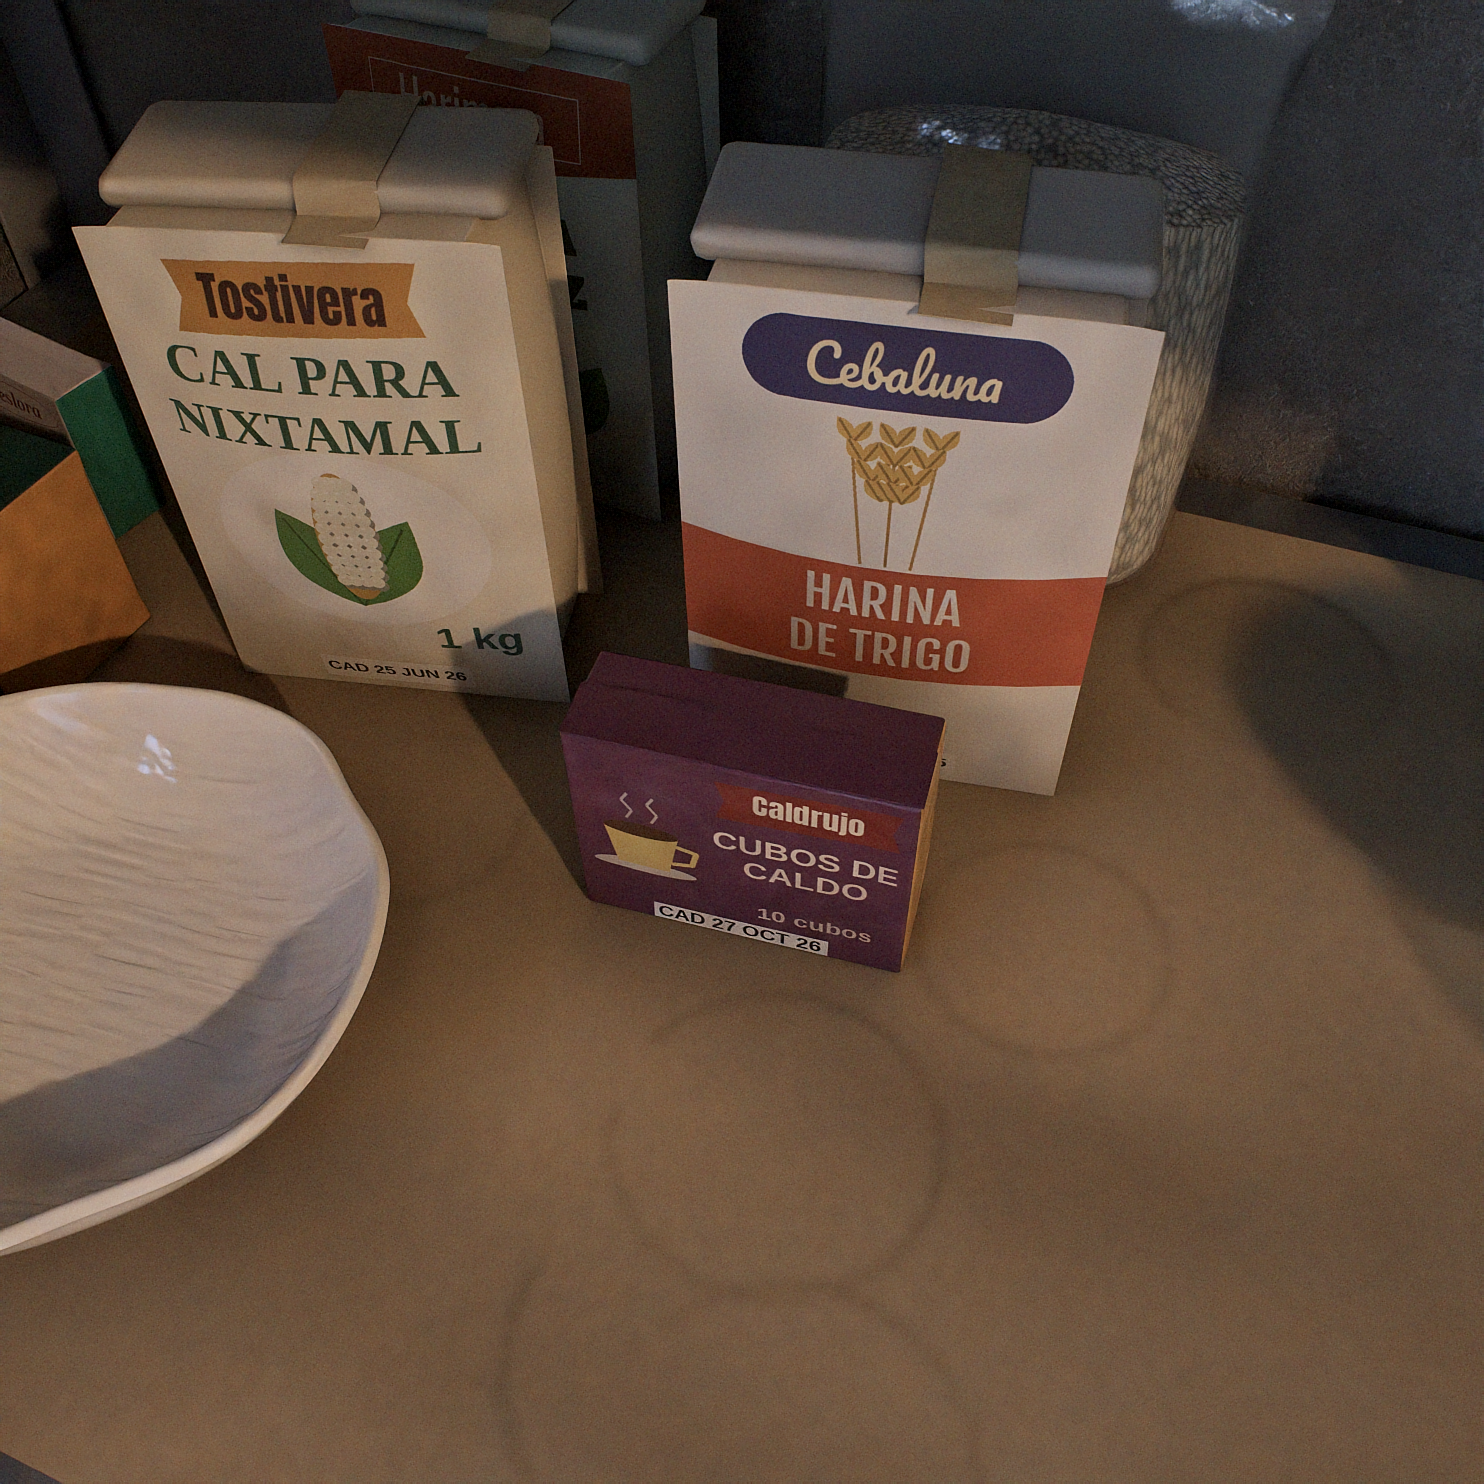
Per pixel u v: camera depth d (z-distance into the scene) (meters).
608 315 0.427
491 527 0.375
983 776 0.402
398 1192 0.327
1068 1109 0.338
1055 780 0.397
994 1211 0.321
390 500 0.367
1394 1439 0.286
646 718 0.331
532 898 0.382
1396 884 0.380
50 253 0.611
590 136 0.386
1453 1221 0.317
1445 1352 0.297
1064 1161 0.329
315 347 0.337
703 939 0.373
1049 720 0.378
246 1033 0.345
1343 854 0.387
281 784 0.377
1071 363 0.295
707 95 0.418
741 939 0.372
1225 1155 0.329
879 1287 0.310
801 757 0.322
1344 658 0.438
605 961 0.369
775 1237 0.318
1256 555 0.471
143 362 0.352
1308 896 0.378
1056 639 0.353
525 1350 0.302
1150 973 0.363
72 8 0.540
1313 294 0.443
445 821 0.401
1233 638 0.444
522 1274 0.313
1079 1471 0.284
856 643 0.362
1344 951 0.366
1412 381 0.451
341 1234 0.320
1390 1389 0.292
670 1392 0.296
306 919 0.361
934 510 0.325
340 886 0.355
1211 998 0.357
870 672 0.370
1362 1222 0.317
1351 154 0.408
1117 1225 0.318
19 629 0.409
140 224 0.325
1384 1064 0.344
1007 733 0.383
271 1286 0.312
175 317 0.339
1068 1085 0.342
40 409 0.453
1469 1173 0.324
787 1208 0.323
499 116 0.336
